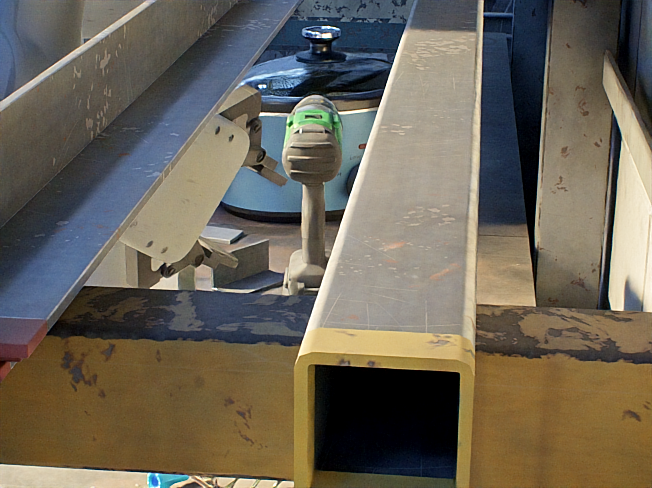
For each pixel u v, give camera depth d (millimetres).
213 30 753
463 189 424
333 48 2447
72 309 434
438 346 308
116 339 420
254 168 930
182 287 1498
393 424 353
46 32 706
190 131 543
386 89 560
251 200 1721
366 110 1704
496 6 3947
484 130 2190
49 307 365
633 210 1471
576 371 407
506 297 1496
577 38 1578
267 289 1512
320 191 1351
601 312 436
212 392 422
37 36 701
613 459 415
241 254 1522
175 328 420
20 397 429
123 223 434
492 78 2561
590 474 418
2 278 385
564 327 424
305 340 313
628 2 1602
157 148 519
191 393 423
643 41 1449
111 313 431
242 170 1714
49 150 473
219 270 1503
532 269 1726
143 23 603
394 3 2975
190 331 419
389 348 307
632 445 413
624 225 1544
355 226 389
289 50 2458
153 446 430
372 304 332
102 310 433
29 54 691
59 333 421
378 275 351
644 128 1234
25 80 686
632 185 1490
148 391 424
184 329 420
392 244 374
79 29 736
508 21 3693
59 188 468
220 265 1502
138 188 469
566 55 1586
